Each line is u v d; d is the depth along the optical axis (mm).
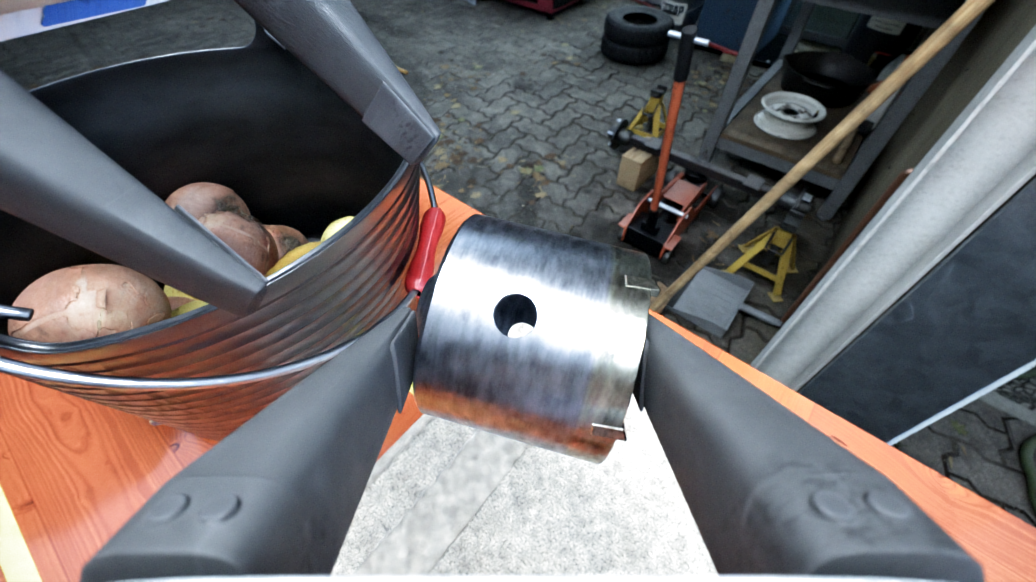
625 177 1840
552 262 119
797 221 1381
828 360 788
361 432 90
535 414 115
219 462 66
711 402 80
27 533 343
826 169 1633
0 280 310
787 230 1367
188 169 446
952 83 1265
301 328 264
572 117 2262
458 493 358
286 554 60
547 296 113
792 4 2910
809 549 52
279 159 481
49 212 89
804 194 1555
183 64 406
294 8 143
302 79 431
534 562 327
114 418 404
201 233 96
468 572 323
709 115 2277
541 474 368
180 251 92
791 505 57
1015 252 523
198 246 94
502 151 2058
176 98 416
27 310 199
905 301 634
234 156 465
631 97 2403
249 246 366
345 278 267
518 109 2315
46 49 2794
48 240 354
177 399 267
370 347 106
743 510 64
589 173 1946
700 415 81
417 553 331
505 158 2021
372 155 449
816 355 856
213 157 455
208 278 97
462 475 368
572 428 114
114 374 226
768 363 946
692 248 1639
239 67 422
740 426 73
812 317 814
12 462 378
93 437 392
